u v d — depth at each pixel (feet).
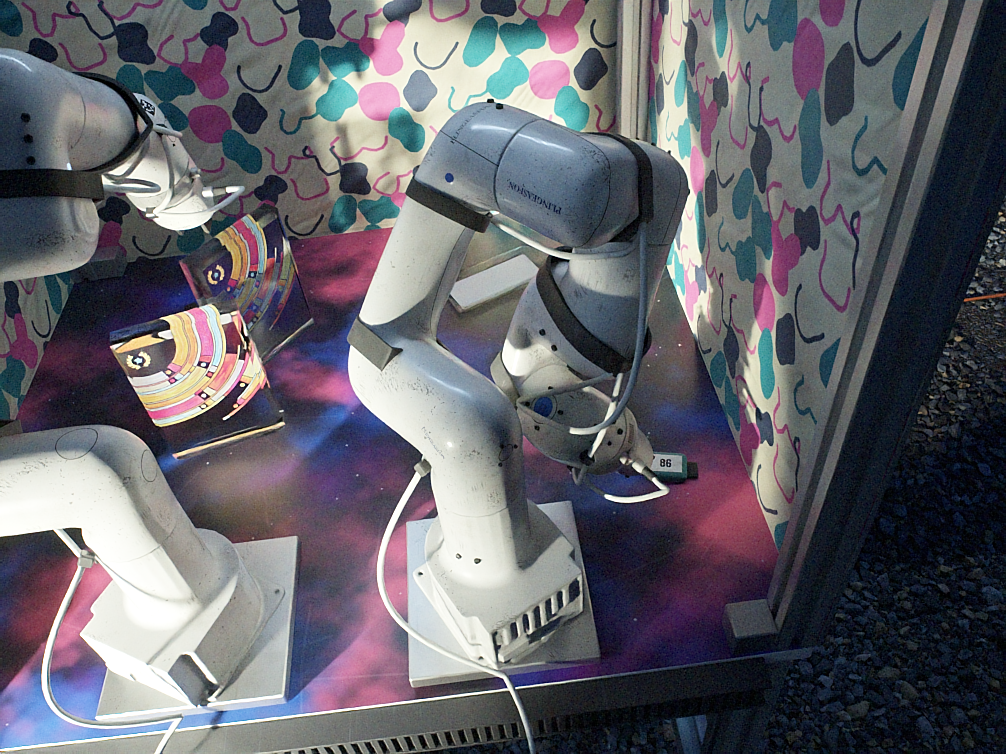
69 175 1.922
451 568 2.477
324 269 4.112
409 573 2.769
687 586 2.706
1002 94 1.232
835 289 2.045
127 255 4.286
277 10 3.486
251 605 2.615
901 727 4.714
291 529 3.010
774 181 2.362
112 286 4.176
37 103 1.876
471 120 2.042
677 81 3.263
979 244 1.432
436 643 2.581
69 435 2.067
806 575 2.200
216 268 3.225
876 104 1.715
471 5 3.551
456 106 3.877
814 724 4.788
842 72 1.849
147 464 2.128
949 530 5.604
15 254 1.904
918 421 6.294
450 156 2.063
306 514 3.052
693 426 3.185
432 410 2.054
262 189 4.090
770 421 2.676
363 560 2.889
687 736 4.104
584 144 1.887
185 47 3.558
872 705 4.811
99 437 2.060
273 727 2.503
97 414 3.526
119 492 2.059
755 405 2.813
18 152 1.854
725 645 2.551
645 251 1.980
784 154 2.259
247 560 2.862
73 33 3.466
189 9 3.447
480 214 2.133
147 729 2.520
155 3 3.415
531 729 2.539
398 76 3.746
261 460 3.258
